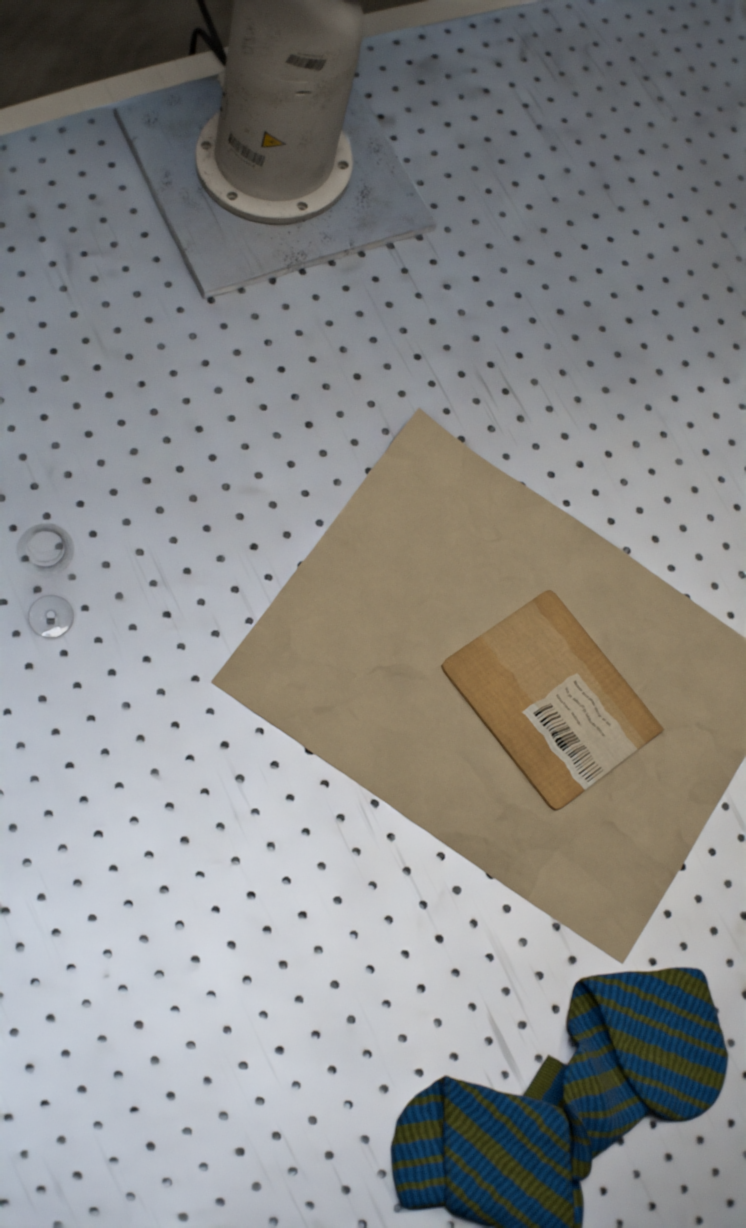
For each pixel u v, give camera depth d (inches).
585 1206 38.36
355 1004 39.46
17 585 42.13
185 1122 37.70
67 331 45.19
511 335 47.46
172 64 49.63
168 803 40.75
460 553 44.44
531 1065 39.54
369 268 47.56
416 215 48.10
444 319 47.29
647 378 47.67
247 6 39.74
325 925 40.09
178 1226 36.70
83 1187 36.68
